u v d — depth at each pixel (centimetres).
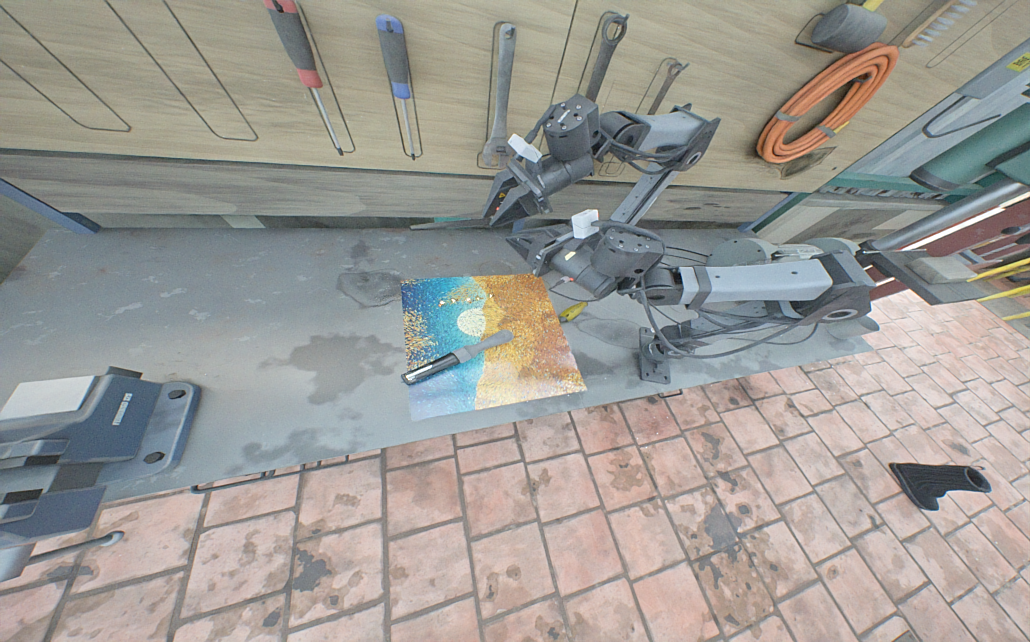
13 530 30.0
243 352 55.3
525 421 136.8
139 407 43.8
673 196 88.9
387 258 75.1
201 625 84.9
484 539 108.8
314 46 41.3
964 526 149.9
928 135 85.5
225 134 49.4
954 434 184.6
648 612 106.0
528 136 39.4
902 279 97.4
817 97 60.8
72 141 46.2
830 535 134.1
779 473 146.6
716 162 77.7
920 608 124.1
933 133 113.3
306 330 60.1
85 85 40.5
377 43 42.3
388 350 61.0
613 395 65.3
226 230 70.4
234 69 41.9
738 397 168.4
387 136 54.8
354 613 92.0
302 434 49.6
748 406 166.4
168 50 38.9
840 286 35.6
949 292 94.6
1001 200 85.2
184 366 52.0
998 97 102.7
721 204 97.6
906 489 153.4
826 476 150.6
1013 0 53.7
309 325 60.8
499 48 43.6
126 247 62.8
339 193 65.4
